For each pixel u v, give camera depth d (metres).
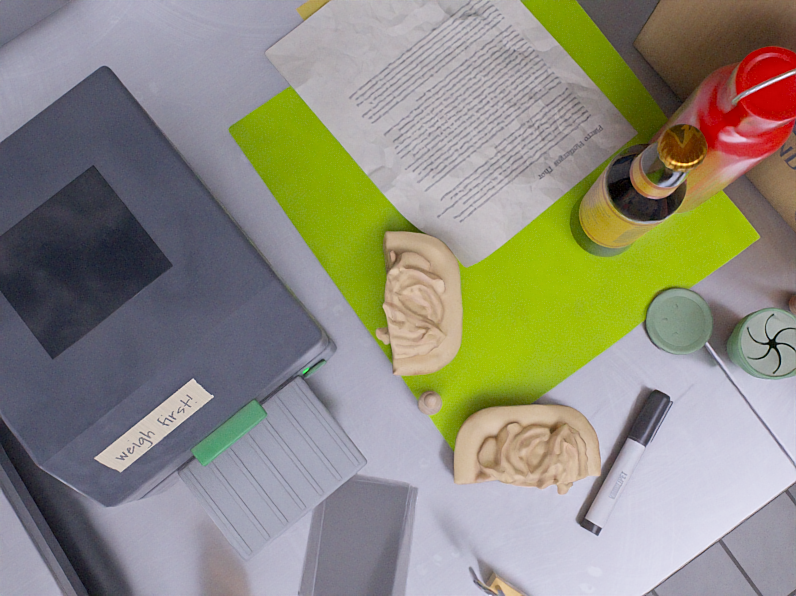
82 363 0.594
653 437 0.776
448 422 0.790
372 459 0.787
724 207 0.814
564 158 0.820
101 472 0.617
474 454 0.754
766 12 0.640
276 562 0.776
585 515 0.780
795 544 1.649
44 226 0.606
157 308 0.599
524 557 0.776
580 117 0.825
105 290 0.600
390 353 0.798
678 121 0.684
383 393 0.795
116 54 0.838
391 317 0.746
